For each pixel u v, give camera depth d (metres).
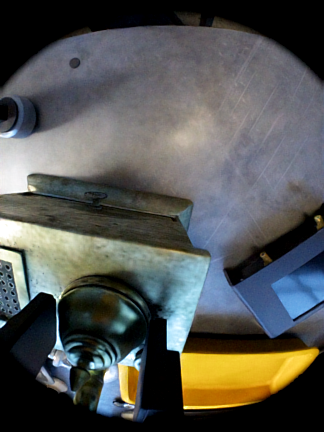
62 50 0.135
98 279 0.077
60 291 0.084
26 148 0.162
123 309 0.073
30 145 0.161
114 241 0.075
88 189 0.162
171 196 0.168
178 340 0.090
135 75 0.141
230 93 0.142
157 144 0.157
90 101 0.148
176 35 0.130
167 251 0.075
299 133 0.148
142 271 0.079
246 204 0.169
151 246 0.075
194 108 0.147
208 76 0.139
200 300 0.203
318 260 0.152
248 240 0.179
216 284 0.196
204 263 0.076
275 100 0.141
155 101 0.147
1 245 0.079
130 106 0.149
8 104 0.124
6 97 0.123
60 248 0.077
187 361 0.230
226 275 0.179
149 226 0.114
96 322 0.065
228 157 0.157
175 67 0.138
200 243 0.182
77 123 0.154
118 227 0.102
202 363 0.231
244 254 0.184
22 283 0.083
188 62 0.136
